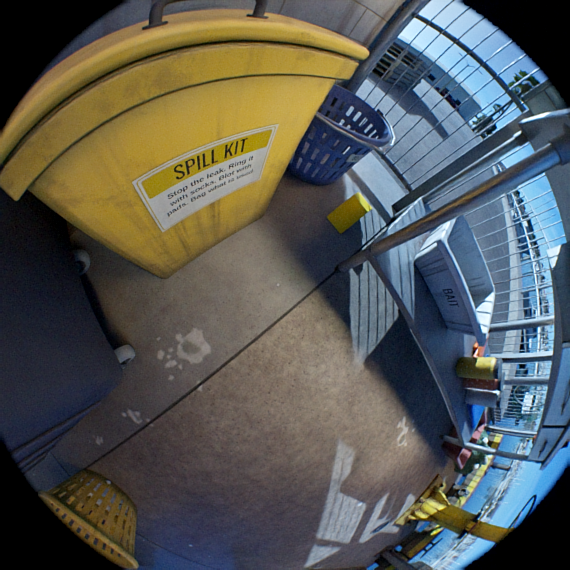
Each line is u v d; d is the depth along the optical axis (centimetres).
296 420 60.2
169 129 15.4
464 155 49.2
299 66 15.2
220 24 5.3
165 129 15.0
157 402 47.1
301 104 24.7
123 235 24.7
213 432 50.7
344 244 80.7
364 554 43.5
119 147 12.1
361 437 66.2
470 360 56.3
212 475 45.7
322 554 40.3
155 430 44.1
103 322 45.6
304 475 55.5
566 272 16.9
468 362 56.5
